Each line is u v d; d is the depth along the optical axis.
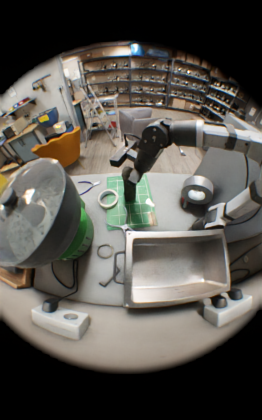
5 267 0.284
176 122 0.164
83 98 3.454
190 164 1.834
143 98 3.599
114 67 2.069
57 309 0.186
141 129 1.416
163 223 0.466
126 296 0.179
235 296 0.155
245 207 0.188
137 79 2.788
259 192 0.140
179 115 3.217
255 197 0.151
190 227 0.447
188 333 0.131
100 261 0.404
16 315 0.120
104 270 0.387
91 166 1.854
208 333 0.107
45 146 1.040
